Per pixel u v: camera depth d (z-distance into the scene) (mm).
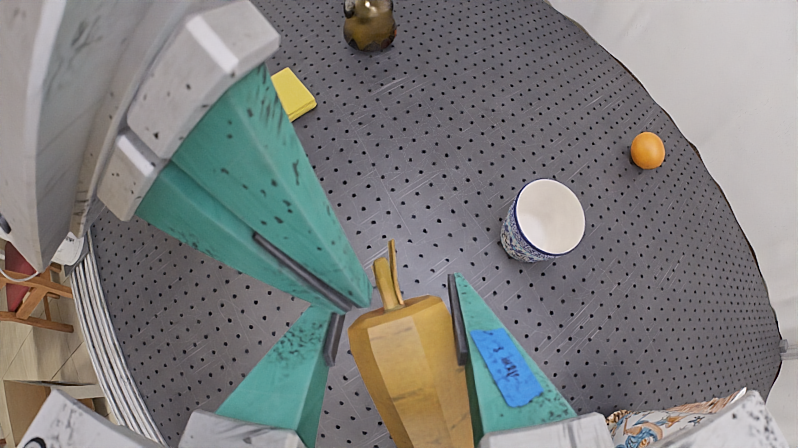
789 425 193
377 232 445
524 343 399
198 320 398
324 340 76
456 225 451
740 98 345
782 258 349
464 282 95
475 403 59
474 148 492
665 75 495
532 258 378
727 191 479
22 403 456
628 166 495
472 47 570
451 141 495
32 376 832
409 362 80
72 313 1026
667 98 525
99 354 341
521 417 51
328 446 349
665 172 496
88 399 762
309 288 74
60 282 1071
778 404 266
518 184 474
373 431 359
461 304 85
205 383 366
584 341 398
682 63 434
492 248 441
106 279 404
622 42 550
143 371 360
